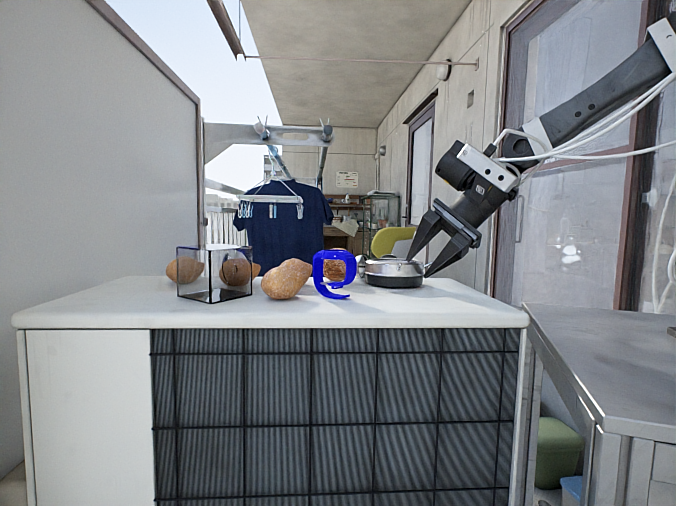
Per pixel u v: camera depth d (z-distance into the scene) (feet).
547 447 4.365
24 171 1.802
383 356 1.653
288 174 8.811
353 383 1.656
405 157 14.017
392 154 16.342
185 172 4.067
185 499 1.631
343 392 1.657
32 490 1.581
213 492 1.660
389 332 1.644
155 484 1.626
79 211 2.231
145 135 3.091
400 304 1.773
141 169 3.027
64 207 2.096
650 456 1.071
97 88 2.399
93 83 2.355
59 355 1.532
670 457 1.062
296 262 2.131
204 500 1.661
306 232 7.525
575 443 4.405
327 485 1.696
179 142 3.874
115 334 1.540
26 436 1.556
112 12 2.510
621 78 1.699
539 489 4.532
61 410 1.555
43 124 1.925
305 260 7.574
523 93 6.714
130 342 1.547
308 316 1.582
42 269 1.931
